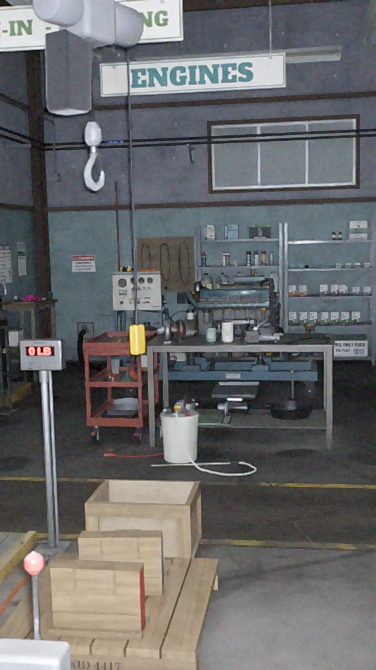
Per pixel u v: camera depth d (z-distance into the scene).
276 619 3.556
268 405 6.806
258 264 10.605
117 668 3.112
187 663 3.065
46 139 11.158
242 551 4.335
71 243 11.299
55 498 4.394
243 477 5.677
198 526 4.389
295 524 4.722
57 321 11.483
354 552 4.287
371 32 8.209
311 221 10.752
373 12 7.352
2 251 9.994
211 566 3.845
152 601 3.489
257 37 10.549
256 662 3.201
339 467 5.868
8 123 10.293
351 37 10.370
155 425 6.579
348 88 10.461
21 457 6.357
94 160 3.309
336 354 10.526
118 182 11.092
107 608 3.196
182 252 11.052
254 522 4.773
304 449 6.388
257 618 3.570
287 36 10.503
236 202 10.821
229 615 3.604
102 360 11.458
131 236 11.154
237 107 10.709
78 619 3.222
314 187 10.686
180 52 10.725
